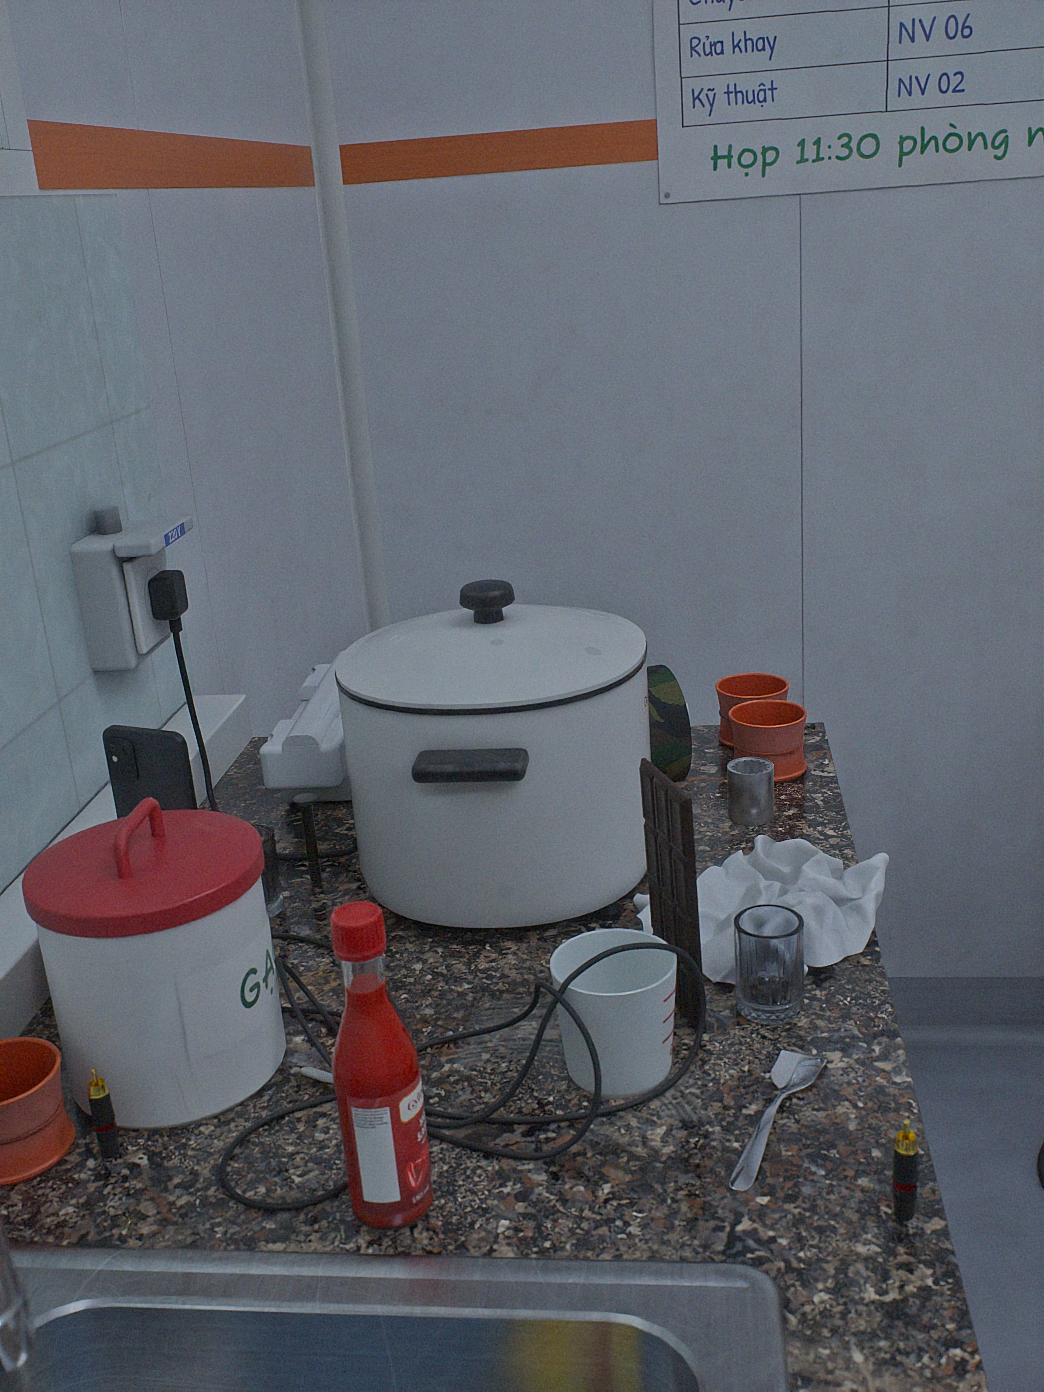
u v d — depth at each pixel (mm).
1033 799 2253
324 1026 947
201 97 1561
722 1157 790
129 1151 834
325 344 2057
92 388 1242
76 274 1216
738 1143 801
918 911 2344
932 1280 691
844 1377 639
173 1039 831
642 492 2155
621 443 2133
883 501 2118
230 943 840
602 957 831
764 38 1917
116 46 1331
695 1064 876
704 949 964
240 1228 763
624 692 1012
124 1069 836
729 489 2138
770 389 2080
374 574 2247
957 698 2210
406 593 2254
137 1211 783
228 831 887
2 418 1079
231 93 1665
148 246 1396
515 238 2048
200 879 826
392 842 1032
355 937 701
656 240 2026
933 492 2105
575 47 1951
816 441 2098
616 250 2037
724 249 2020
